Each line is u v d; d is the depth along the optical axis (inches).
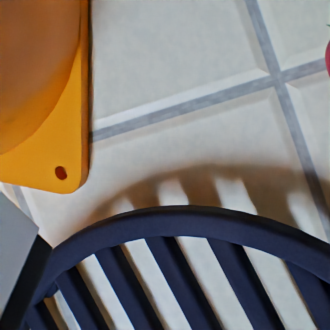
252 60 9.57
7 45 8.82
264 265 10.31
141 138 10.51
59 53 9.89
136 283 10.51
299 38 9.25
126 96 10.42
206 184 10.31
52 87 10.15
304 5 9.12
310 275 9.29
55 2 9.55
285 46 9.35
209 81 9.87
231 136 9.97
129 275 10.46
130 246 11.08
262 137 9.80
